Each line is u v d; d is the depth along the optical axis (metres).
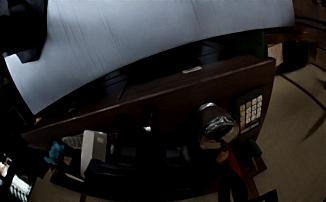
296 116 0.404
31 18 0.121
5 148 1.539
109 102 0.343
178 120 0.318
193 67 0.357
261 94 0.260
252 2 0.142
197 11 0.169
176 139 0.360
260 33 0.538
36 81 0.225
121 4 0.161
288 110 0.476
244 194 0.104
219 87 0.267
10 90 0.684
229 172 0.153
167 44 0.202
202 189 0.113
